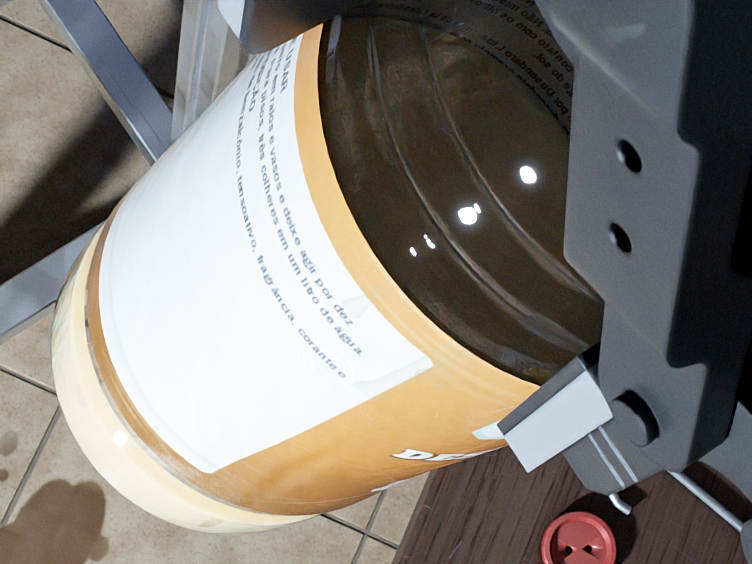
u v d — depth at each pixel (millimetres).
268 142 199
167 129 1244
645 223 101
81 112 1377
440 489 570
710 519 585
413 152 240
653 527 581
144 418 255
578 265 113
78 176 1365
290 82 195
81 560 1295
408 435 214
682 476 583
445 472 572
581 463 165
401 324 188
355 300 191
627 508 576
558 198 252
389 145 238
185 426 246
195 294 223
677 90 84
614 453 155
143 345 243
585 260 112
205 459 252
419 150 241
